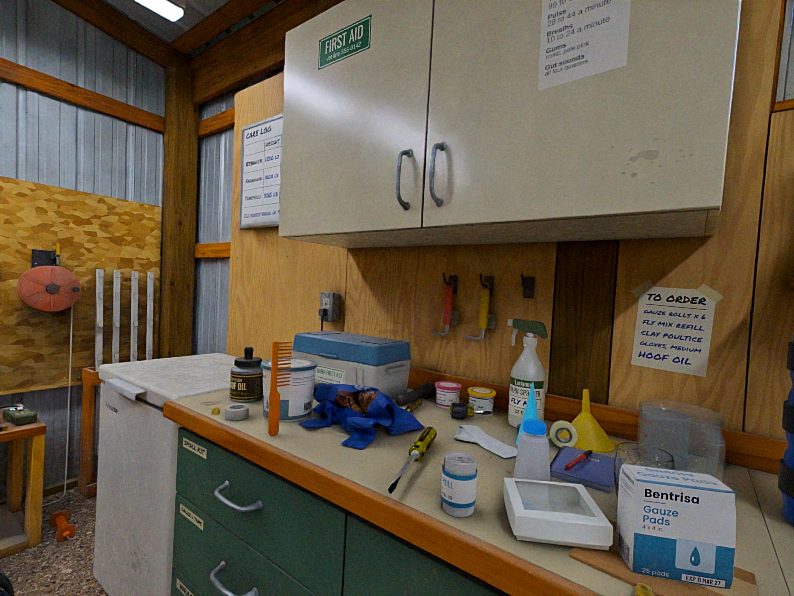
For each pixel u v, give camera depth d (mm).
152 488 1233
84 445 2138
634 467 514
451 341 1255
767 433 821
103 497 1474
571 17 746
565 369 1049
